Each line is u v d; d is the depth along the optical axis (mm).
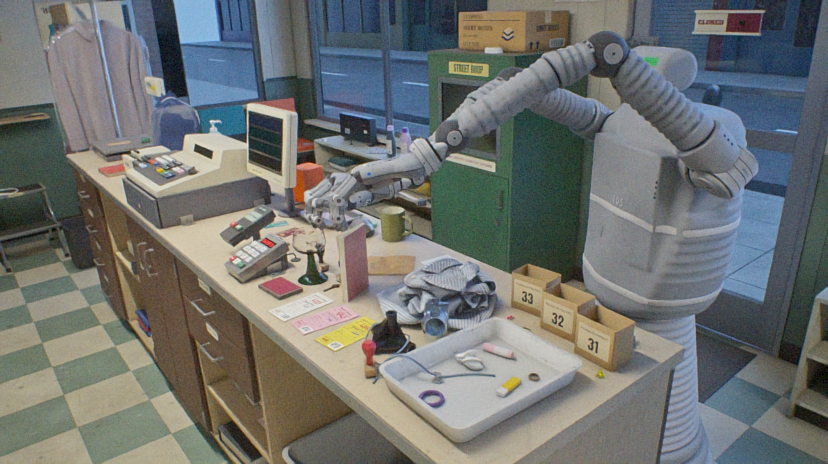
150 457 2351
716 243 1687
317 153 5247
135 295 3176
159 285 2321
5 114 4454
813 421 2398
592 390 1160
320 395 1860
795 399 2406
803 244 2645
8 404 2693
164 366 2655
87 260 4127
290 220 2145
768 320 2863
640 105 1443
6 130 4486
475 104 1421
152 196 2100
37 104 4566
